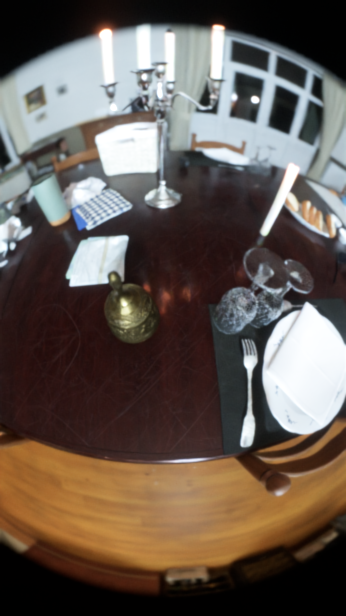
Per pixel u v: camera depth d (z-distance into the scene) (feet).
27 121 3.400
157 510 2.033
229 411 0.892
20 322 1.110
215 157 2.252
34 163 6.583
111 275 0.669
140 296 0.909
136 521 1.837
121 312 0.861
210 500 2.141
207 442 0.824
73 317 1.133
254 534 1.373
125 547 1.268
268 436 0.806
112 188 1.833
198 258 1.332
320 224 1.447
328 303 1.179
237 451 0.782
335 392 0.807
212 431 0.852
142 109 4.561
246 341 1.042
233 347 1.048
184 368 1.008
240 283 1.245
